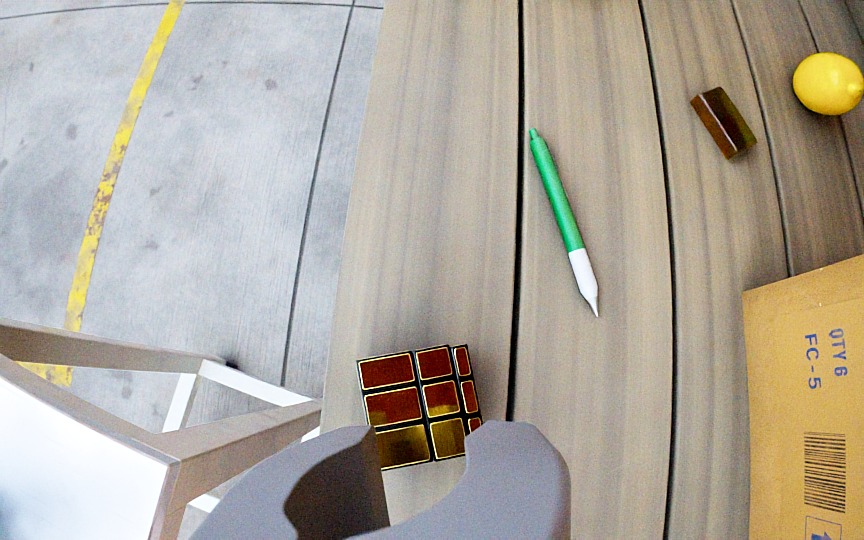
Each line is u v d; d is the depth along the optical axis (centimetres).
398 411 21.7
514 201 31.2
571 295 29.8
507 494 8.7
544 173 30.8
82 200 115.9
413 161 31.4
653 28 36.7
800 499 22.4
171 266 113.4
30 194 115.0
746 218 32.5
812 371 23.2
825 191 34.1
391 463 21.0
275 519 8.3
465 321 28.9
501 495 8.7
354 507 12.4
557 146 32.6
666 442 27.8
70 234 113.1
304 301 113.9
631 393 28.5
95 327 107.5
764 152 34.4
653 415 28.2
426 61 33.6
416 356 22.5
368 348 28.1
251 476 10.2
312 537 10.2
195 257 114.5
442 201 30.8
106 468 22.1
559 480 9.0
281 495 9.3
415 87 32.9
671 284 30.7
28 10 132.8
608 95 34.2
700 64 36.2
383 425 21.5
